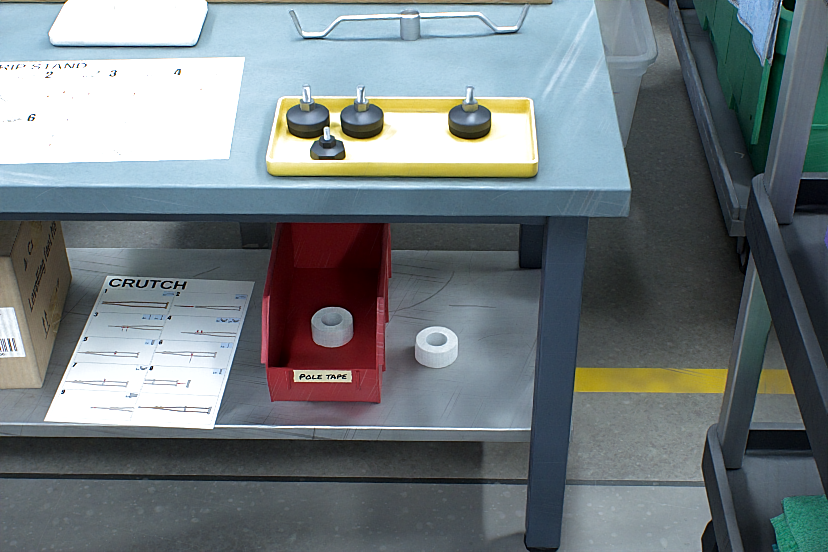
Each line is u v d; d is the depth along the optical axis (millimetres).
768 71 1755
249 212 1209
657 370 1826
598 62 1375
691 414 1755
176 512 1623
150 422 1521
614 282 1987
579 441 1716
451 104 1286
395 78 1351
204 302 1699
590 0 1493
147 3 1473
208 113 1296
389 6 1485
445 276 1740
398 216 1279
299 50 1402
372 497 1640
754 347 1333
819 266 1188
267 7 1485
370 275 1733
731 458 1430
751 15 876
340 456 1698
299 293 1704
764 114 1883
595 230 2096
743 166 2007
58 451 1710
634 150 2287
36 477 1673
